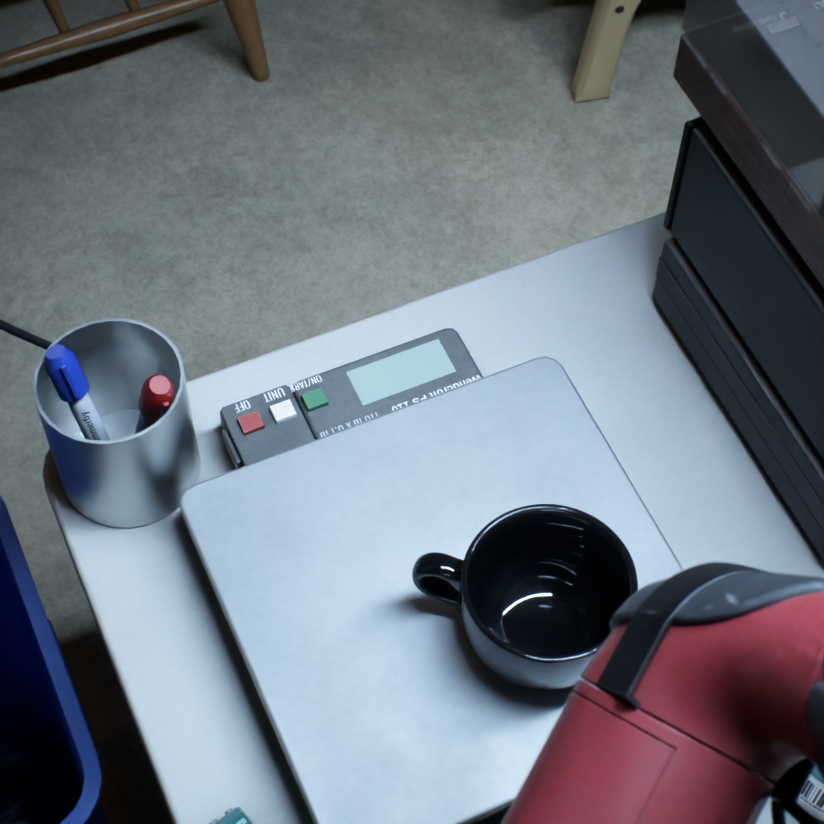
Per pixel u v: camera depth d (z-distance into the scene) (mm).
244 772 1137
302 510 1193
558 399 1245
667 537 1237
